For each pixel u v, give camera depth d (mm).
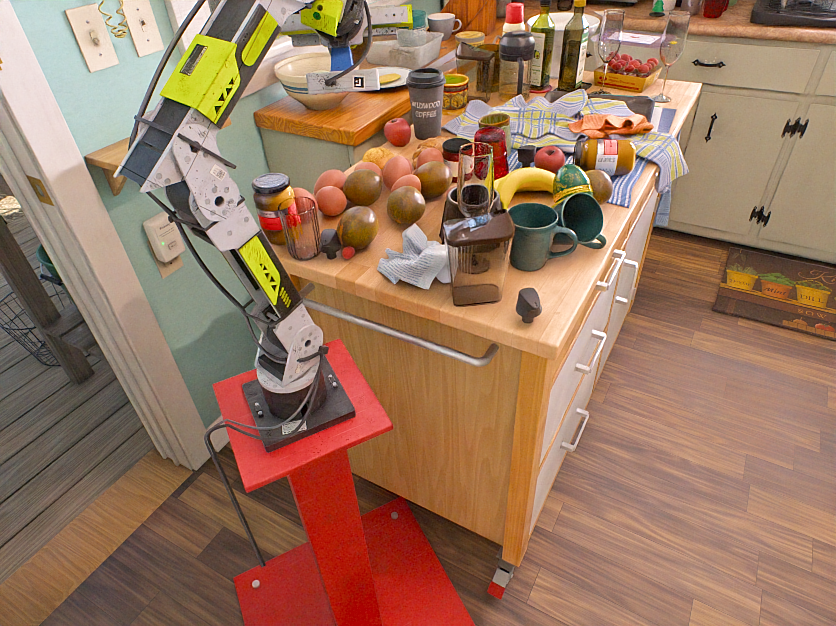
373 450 1447
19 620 1437
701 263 2500
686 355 2063
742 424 1814
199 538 1589
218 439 1814
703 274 2437
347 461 950
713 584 1434
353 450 1502
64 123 1130
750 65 2130
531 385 979
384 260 991
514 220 981
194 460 1741
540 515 1597
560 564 1487
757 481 1654
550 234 927
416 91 1352
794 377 1959
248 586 1466
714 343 2105
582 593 1429
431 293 940
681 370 2006
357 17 638
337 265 1016
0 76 1015
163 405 1568
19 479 1772
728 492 1630
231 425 842
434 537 1559
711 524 1557
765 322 2173
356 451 1497
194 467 1753
